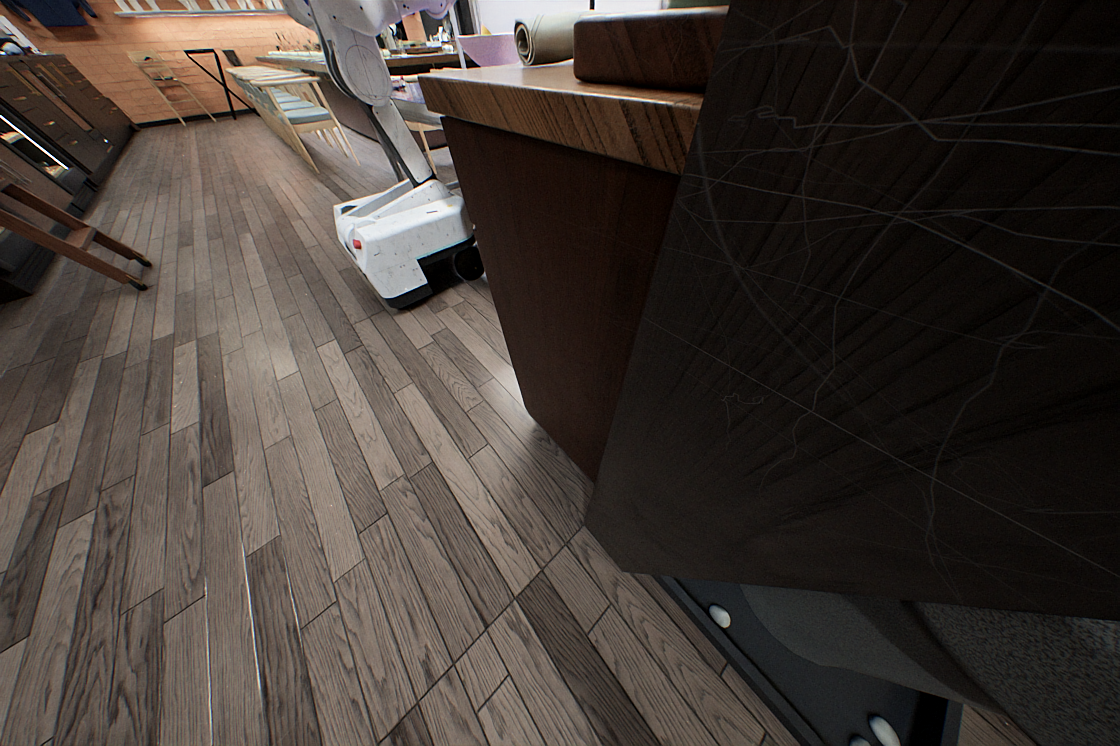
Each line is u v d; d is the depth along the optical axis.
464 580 0.692
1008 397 0.058
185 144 3.957
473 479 0.847
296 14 0.908
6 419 1.043
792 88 0.056
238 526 0.785
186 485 0.863
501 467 0.867
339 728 0.550
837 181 0.059
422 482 0.846
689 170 0.079
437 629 0.636
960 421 0.066
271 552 0.742
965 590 0.087
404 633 0.634
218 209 2.317
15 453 0.952
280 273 1.636
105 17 4.192
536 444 0.911
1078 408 0.052
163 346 1.269
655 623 0.632
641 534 0.350
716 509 0.175
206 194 2.565
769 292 0.081
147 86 4.716
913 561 0.095
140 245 1.937
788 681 0.544
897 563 0.100
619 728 0.539
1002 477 0.066
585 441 0.595
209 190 2.634
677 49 0.149
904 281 0.060
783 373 0.092
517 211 0.302
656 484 0.225
